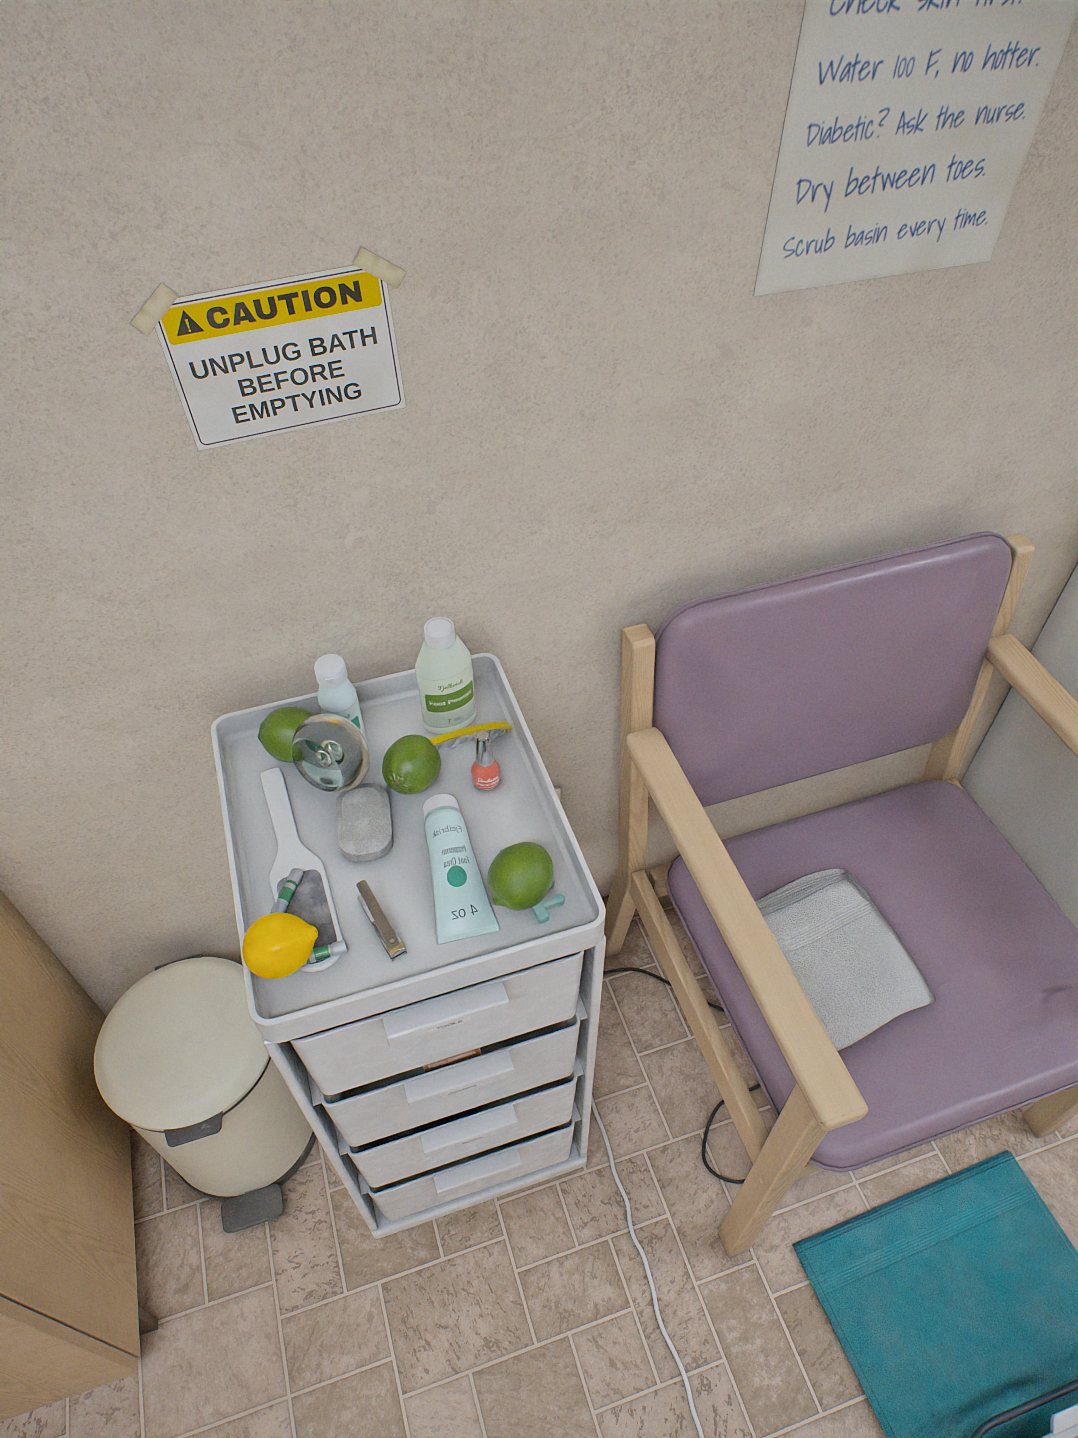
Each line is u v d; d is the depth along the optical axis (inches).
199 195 28.96
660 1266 56.98
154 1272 57.26
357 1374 53.68
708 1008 51.99
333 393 34.89
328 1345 54.63
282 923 33.61
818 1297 55.63
